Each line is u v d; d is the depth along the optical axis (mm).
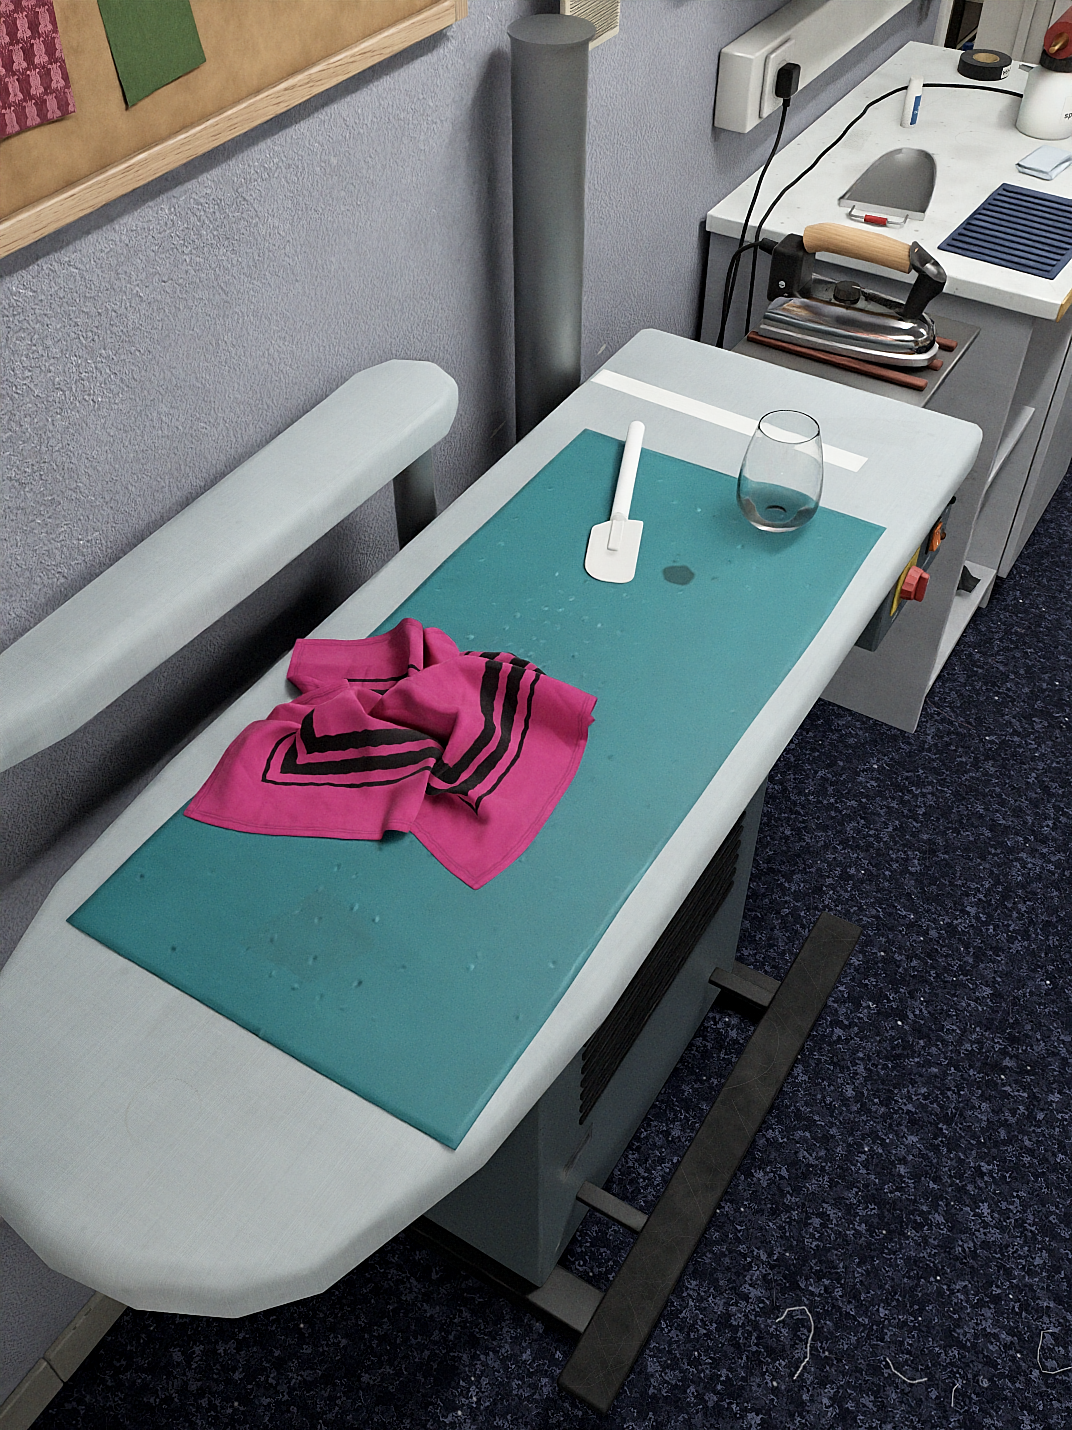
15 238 926
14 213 926
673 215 1899
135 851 1062
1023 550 2784
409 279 1394
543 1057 938
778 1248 1743
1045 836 2237
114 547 1161
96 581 1093
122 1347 1657
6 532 1049
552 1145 1431
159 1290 830
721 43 1824
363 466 1218
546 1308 1650
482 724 1112
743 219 1956
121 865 1052
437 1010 958
